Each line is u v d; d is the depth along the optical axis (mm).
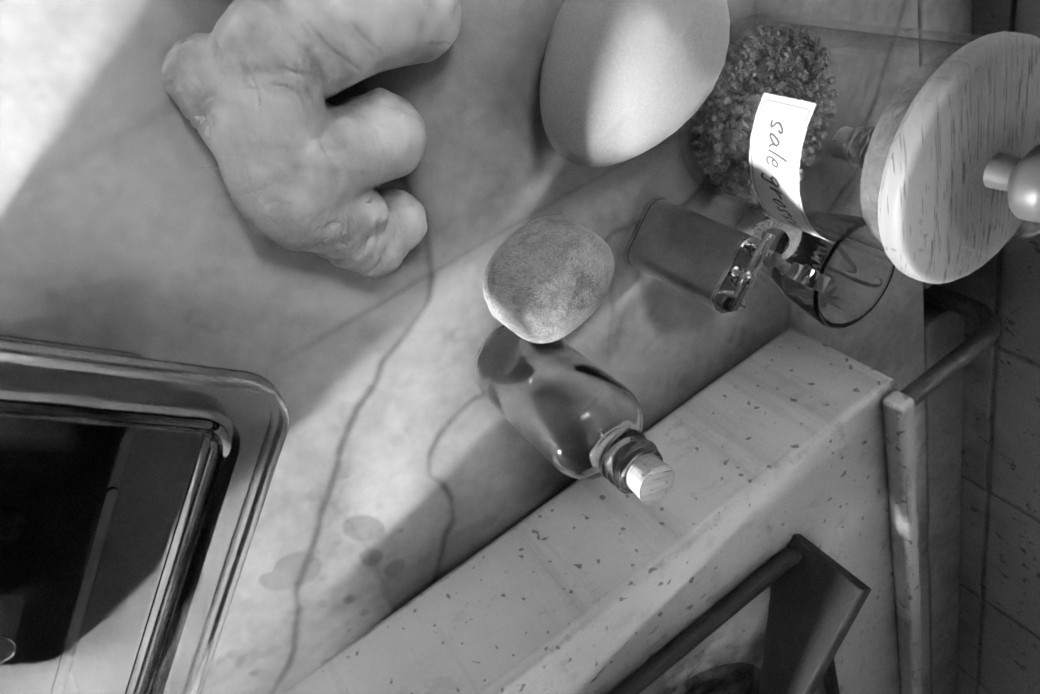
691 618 347
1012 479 568
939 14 386
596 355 362
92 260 239
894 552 418
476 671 306
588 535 339
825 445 346
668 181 342
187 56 214
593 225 331
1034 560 598
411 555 354
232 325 269
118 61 222
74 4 211
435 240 296
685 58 247
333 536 328
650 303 366
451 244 300
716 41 252
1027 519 579
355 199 243
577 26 250
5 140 216
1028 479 554
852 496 376
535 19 280
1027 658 679
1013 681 719
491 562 345
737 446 351
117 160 232
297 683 329
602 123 256
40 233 229
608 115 254
